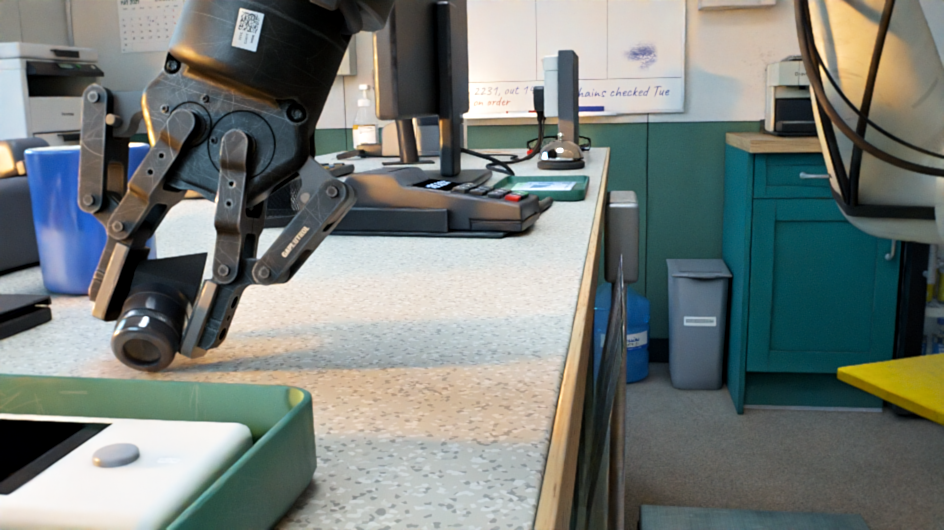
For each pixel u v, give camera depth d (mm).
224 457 245
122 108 388
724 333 2968
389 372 375
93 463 234
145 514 206
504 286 544
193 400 273
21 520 207
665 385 3076
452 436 301
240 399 270
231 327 458
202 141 378
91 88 381
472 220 746
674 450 2503
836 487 2228
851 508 2110
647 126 3194
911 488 2204
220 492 197
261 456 221
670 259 3197
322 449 292
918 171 671
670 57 3108
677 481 2298
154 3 3408
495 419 316
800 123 2650
